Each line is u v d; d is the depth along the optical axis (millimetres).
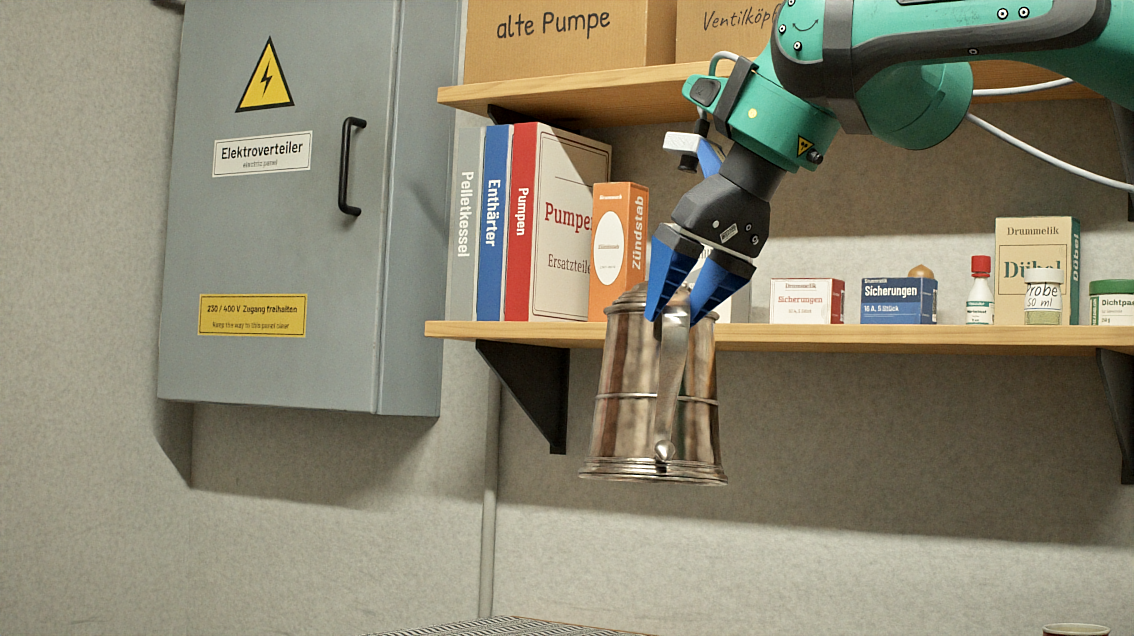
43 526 2134
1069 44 947
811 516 1789
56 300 2162
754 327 1609
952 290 1714
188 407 2385
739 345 1702
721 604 1845
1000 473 1662
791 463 1810
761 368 1843
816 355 1804
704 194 1195
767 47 1195
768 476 1825
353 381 2014
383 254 2013
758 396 1842
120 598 2255
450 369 2109
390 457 2156
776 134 1171
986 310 1526
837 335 1555
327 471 2222
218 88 2213
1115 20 938
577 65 1797
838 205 1804
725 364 1871
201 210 2210
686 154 1261
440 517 2098
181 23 2367
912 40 1003
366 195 2029
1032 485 1640
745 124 1180
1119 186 1098
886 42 1013
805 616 1781
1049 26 947
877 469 1747
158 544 2325
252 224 2147
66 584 2167
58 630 2150
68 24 2173
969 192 1711
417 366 2069
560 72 1809
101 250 2235
